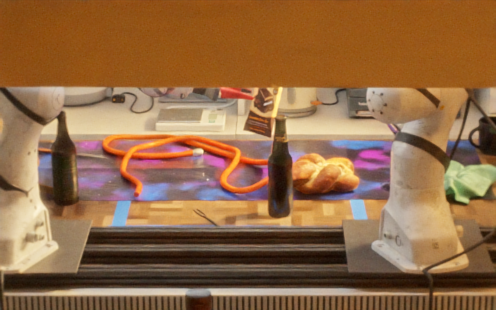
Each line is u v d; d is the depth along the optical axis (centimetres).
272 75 175.5
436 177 296.6
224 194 345.2
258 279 295.5
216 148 378.2
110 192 347.4
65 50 175.2
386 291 292.9
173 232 315.8
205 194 345.4
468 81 175.1
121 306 293.1
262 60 174.9
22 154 295.6
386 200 341.4
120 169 359.7
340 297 292.0
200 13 173.3
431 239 292.4
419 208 296.0
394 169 298.2
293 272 294.9
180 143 382.4
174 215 333.0
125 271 295.2
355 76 175.3
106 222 329.1
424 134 296.1
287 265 297.3
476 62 174.3
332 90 434.6
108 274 295.5
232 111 415.0
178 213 334.2
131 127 401.3
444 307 292.4
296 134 394.8
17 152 294.9
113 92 434.0
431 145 294.0
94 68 175.8
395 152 297.0
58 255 301.4
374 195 344.3
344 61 174.7
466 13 172.4
